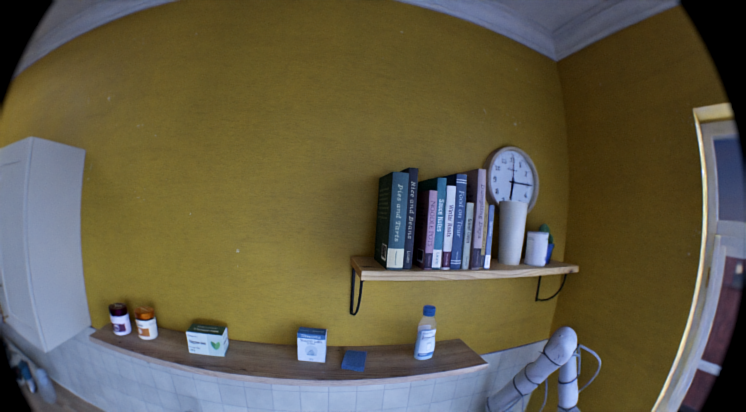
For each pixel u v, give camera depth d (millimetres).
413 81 830
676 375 363
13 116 406
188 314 736
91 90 592
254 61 732
